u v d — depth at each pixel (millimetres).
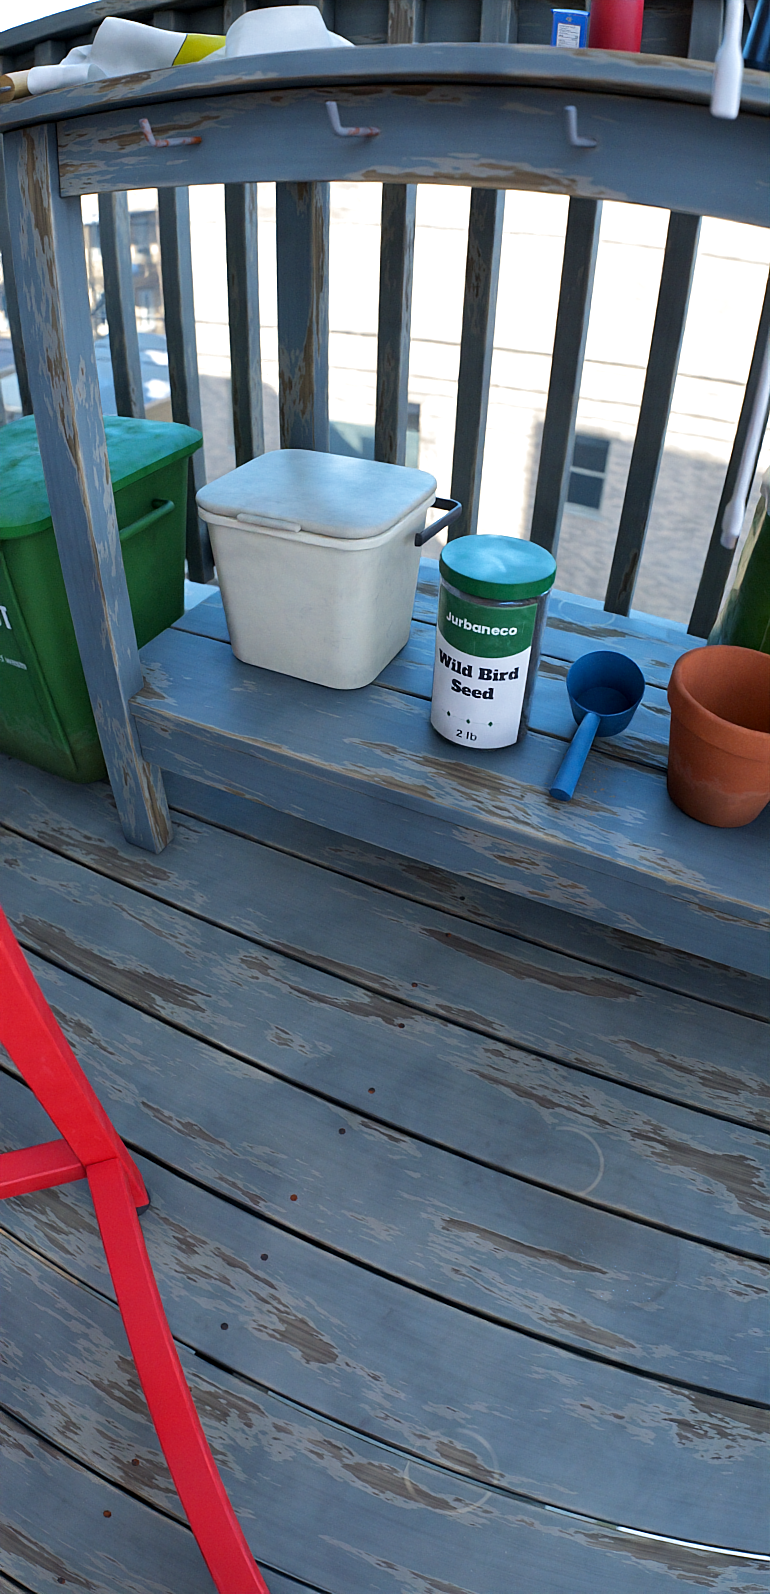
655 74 319
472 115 398
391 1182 714
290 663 889
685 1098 784
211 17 819
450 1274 647
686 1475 501
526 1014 862
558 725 856
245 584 840
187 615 1003
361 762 798
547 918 966
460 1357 590
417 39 753
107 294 1133
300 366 984
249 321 1084
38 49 880
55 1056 479
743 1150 738
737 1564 430
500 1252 664
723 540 463
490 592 696
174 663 920
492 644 729
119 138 481
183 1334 591
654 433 955
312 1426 539
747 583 786
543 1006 870
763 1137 748
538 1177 721
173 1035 823
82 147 494
